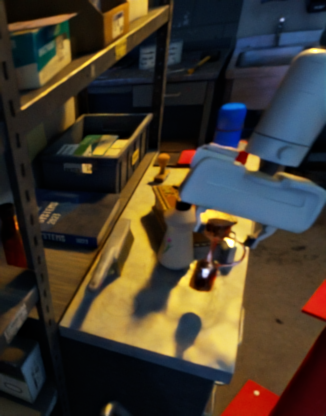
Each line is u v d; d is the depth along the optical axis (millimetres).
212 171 525
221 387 1483
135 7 820
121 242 755
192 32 2379
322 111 441
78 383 881
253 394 1425
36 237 525
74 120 1273
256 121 2540
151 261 782
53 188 1091
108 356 742
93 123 1234
